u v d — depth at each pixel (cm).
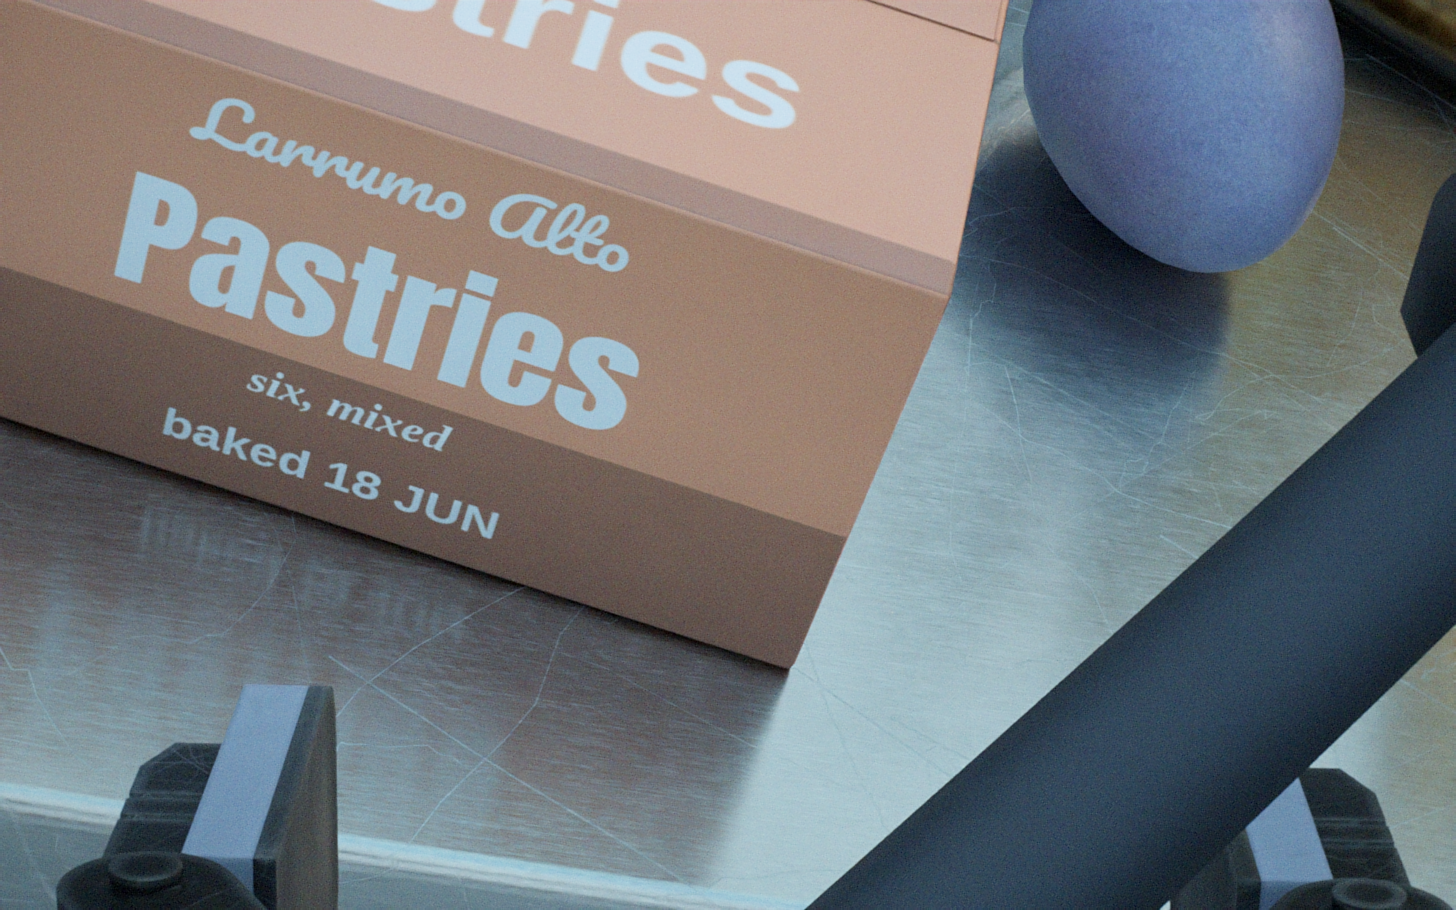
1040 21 70.1
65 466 60.6
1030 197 72.0
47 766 56.2
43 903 57.2
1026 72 70.7
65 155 56.9
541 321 57.4
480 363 58.2
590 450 59.0
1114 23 68.5
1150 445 67.9
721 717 60.5
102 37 55.3
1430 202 75.4
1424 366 7.4
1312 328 71.5
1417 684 65.3
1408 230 74.5
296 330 58.4
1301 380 70.3
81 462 60.7
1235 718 6.8
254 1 56.3
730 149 56.8
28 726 56.6
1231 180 67.6
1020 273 70.3
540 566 60.8
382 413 59.2
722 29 58.8
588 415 58.5
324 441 59.8
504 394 58.5
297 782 27.3
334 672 59.0
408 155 55.8
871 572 63.7
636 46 58.0
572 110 56.5
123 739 56.9
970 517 65.3
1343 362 71.0
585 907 57.6
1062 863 6.6
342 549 60.9
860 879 6.6
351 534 61.2
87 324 59.1
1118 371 69.1
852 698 61.5
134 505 60.4
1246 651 6.8
